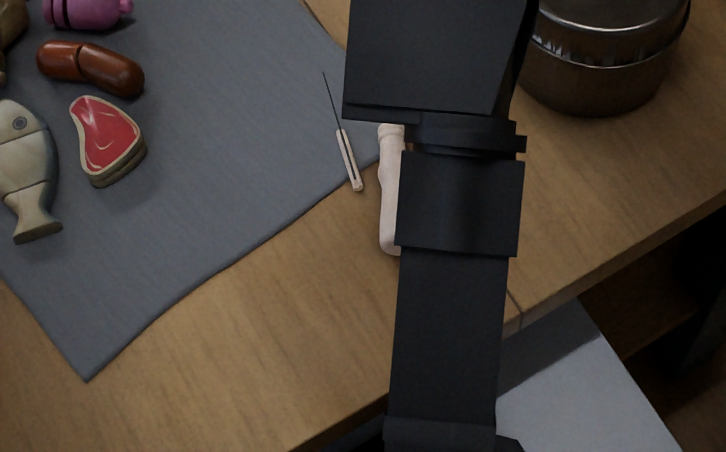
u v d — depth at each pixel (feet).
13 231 2.712
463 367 1.351
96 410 2.484
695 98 2.850
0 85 2.855
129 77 2.822
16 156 2.761
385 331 2.559
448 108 1.305
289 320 2.580
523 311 2.576
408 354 1.357
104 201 2.747
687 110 2.833
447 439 1.357
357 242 2.674
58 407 2.489
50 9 2.928
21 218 2.675
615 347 4.044
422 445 1.362
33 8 3.058
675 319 4.090
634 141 2.791
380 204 2.723
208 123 2.851
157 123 2.856
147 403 2.489
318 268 2.643
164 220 2.716
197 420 2.467
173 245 2.681
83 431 2.460
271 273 2.640
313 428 2.451
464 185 1.320
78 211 2.735
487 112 1.294
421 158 1.331
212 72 2.931
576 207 2.703
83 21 2.933
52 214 2.733
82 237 2.699
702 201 2.702
